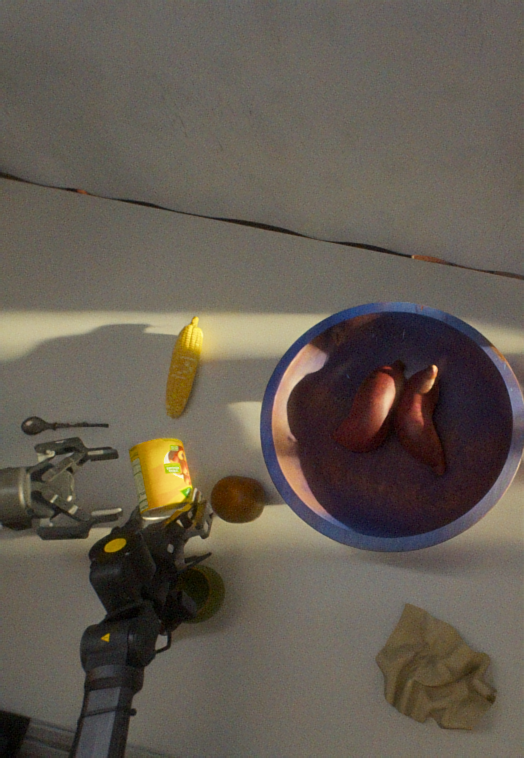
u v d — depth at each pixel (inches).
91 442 43.00
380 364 40.55
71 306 46.05
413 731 37.65
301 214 45.15
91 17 32.71
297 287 46.44
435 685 37.23
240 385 44.19
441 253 46.35
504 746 37.40
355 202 42.91
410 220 43.21
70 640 39.24
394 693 37.01
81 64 36.06
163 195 46.83
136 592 26.34
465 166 37.04
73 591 40.11
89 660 24.53
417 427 37.16
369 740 37.52
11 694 38.33
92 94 38.31
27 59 36.75
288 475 36.23
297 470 37.22
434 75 31.69
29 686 38.46
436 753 37.30
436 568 40.45
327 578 40.29
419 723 37.78
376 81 32.66
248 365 44.63
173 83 36.16
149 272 46.86
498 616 39.57
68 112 40.47
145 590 27.30
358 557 40.67
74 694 38.32
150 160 43.11
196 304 46.06
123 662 24.37
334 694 38.27
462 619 39.52
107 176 46.28
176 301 46.14
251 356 44.83
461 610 39.68
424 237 44.99
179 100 37.35
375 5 28.59
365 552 40.76
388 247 47.00
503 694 38.24
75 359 44.82
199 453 42.75
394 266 46.93
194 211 47.94
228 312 45.86
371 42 30.52
